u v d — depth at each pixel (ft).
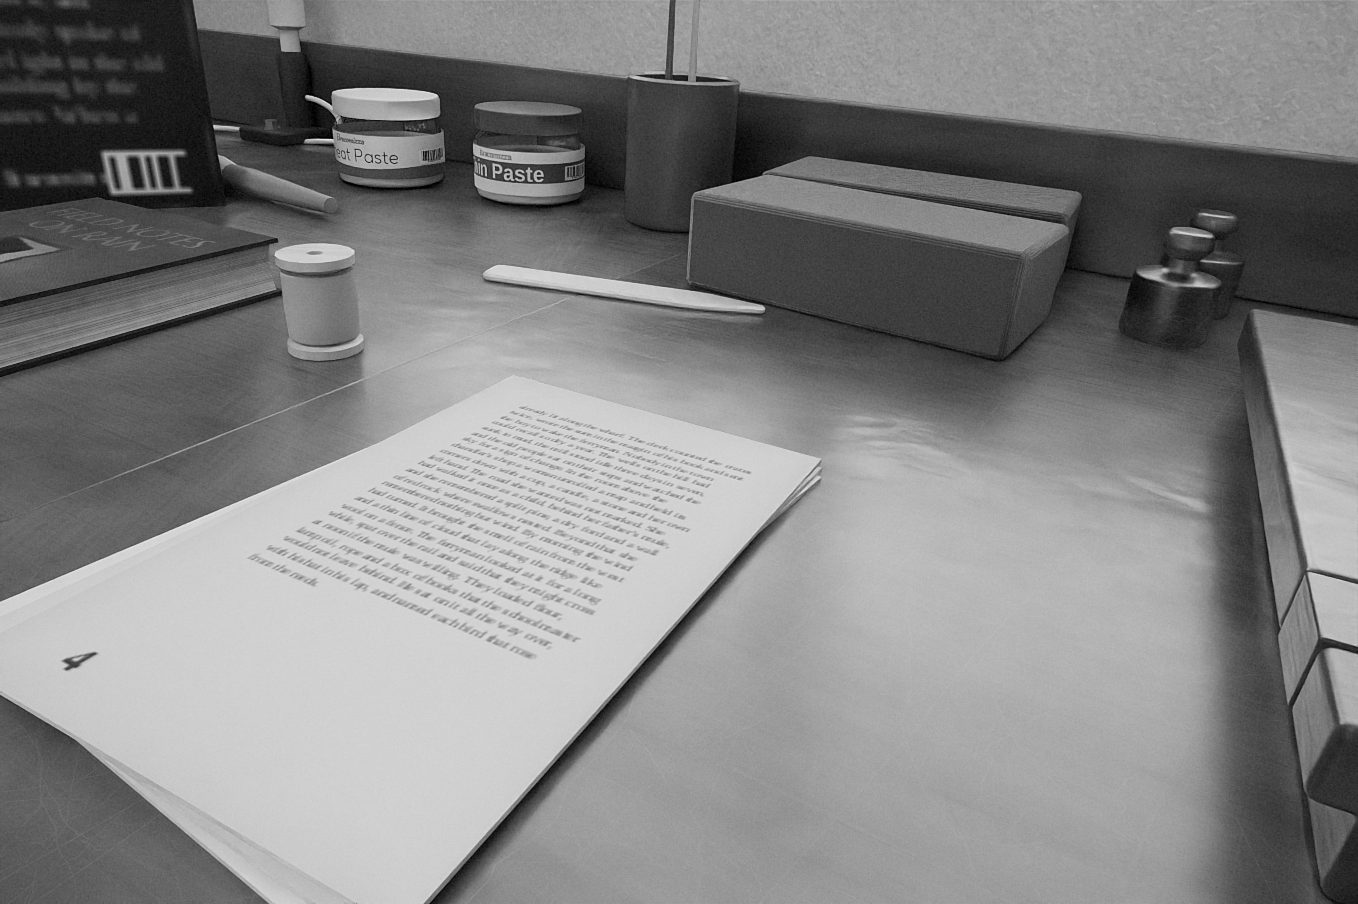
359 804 0.612
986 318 1.478
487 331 1.490
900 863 0.613
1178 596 0.918
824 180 1.897
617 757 0.683
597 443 1.114
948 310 1.508
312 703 0.693
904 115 2.127
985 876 0.608
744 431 1.206
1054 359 1.528
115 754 0.638
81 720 0.664
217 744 0.651
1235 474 1.175
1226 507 1.093
